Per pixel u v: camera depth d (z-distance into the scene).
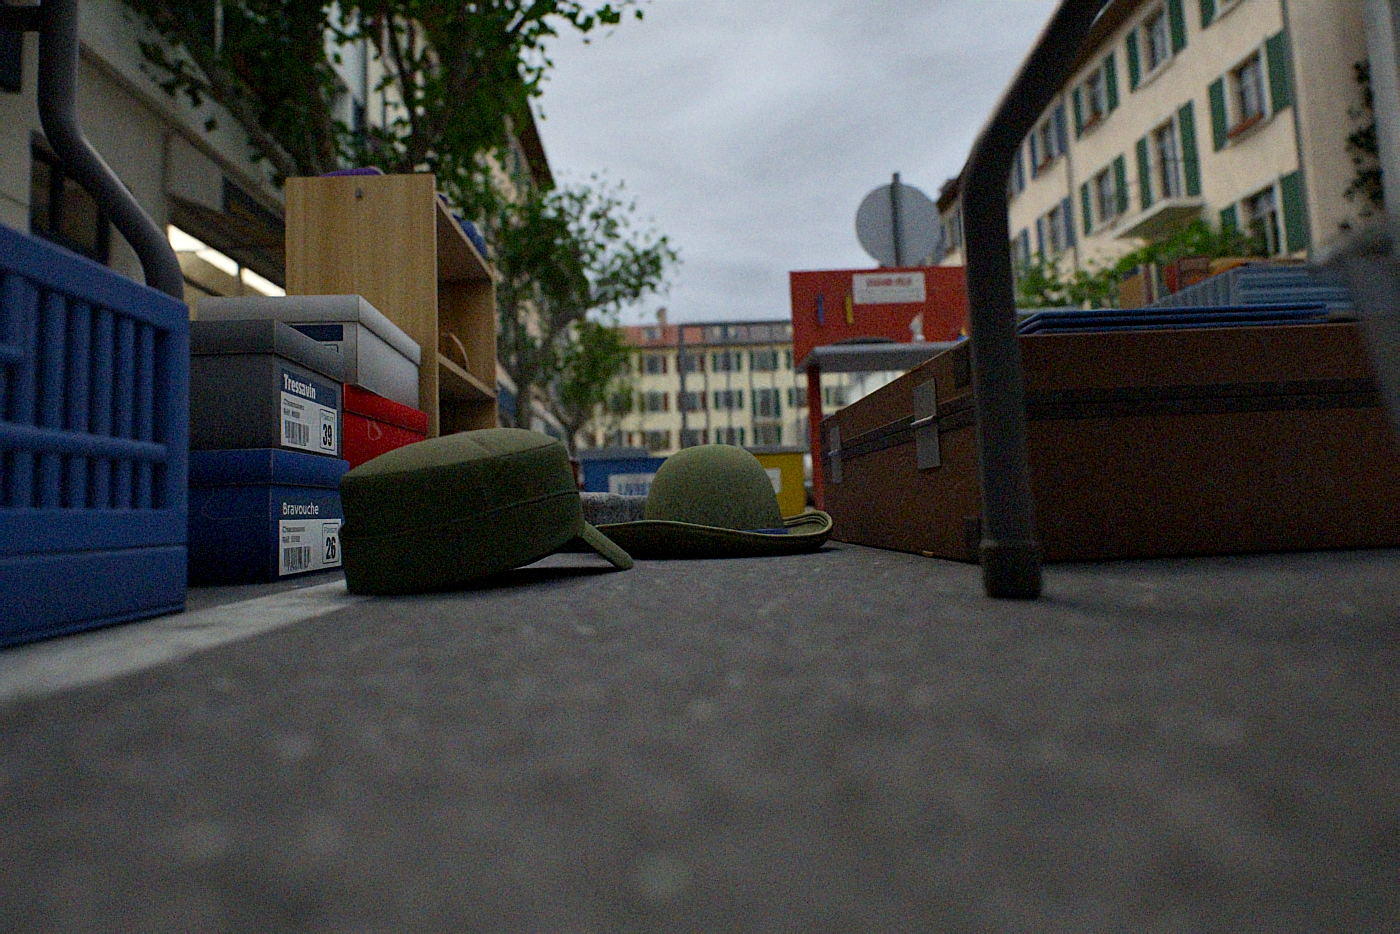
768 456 3.098
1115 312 0.650
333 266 1.327
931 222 5.611
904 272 3.455
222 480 0.759
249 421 0.773
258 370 0.778
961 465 0.658
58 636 0.409
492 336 1.814
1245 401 0.635
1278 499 0.630
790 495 3.095
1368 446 0.636
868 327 3.429
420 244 1.334
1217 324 0.651
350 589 0.609
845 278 3.445
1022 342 0.635
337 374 0.943
